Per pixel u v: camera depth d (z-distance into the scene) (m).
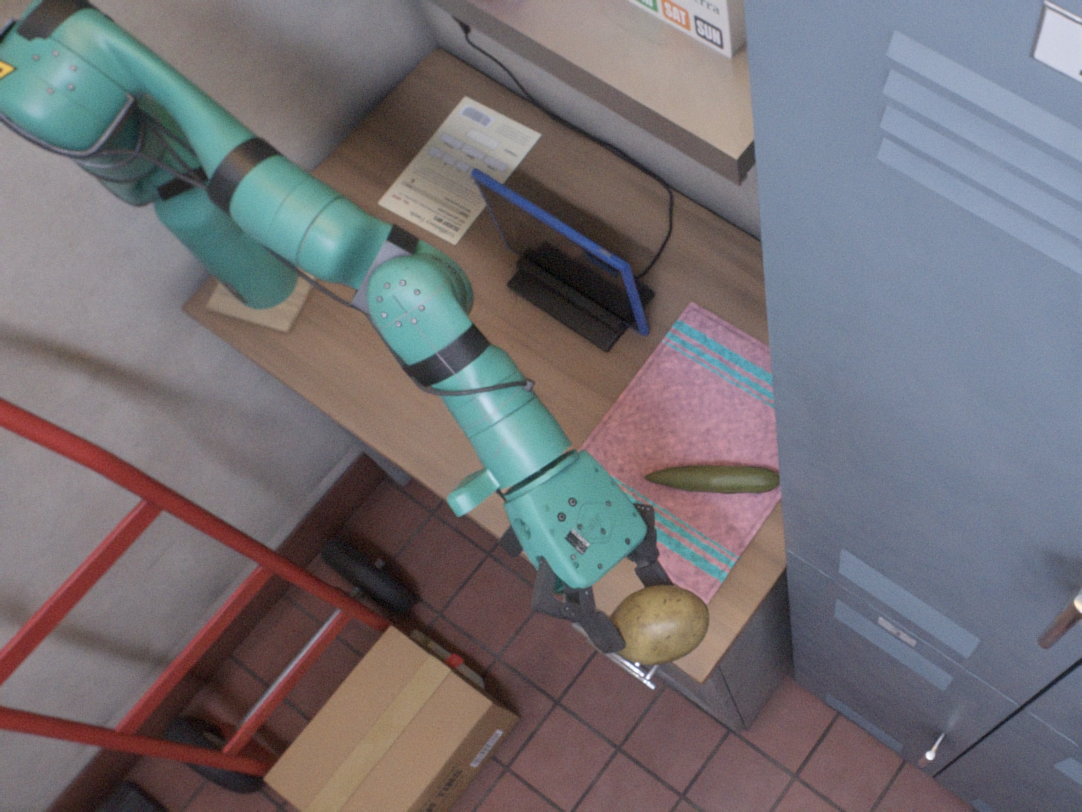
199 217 1.289
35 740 1.774
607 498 0.951
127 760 2.009
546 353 1.455
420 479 1.402
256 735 2.051
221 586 1.965
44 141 0.831
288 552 2.072
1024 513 0.679
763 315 1.465
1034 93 0.373
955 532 0.785
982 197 0.437
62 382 1.424
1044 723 1.087
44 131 0.812
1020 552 0.739
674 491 1.382
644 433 1.409
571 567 0.910
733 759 2.014
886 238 0.510
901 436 0.699
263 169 0.841
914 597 0.994
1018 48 0.360
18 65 0.796
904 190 0.469
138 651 1.869
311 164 1.578
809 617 1.380
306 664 1.768
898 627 1.131
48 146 0.831
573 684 2.066
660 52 0.855
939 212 0.466
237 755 1.751
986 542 0.763
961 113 0.403
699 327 1.456
